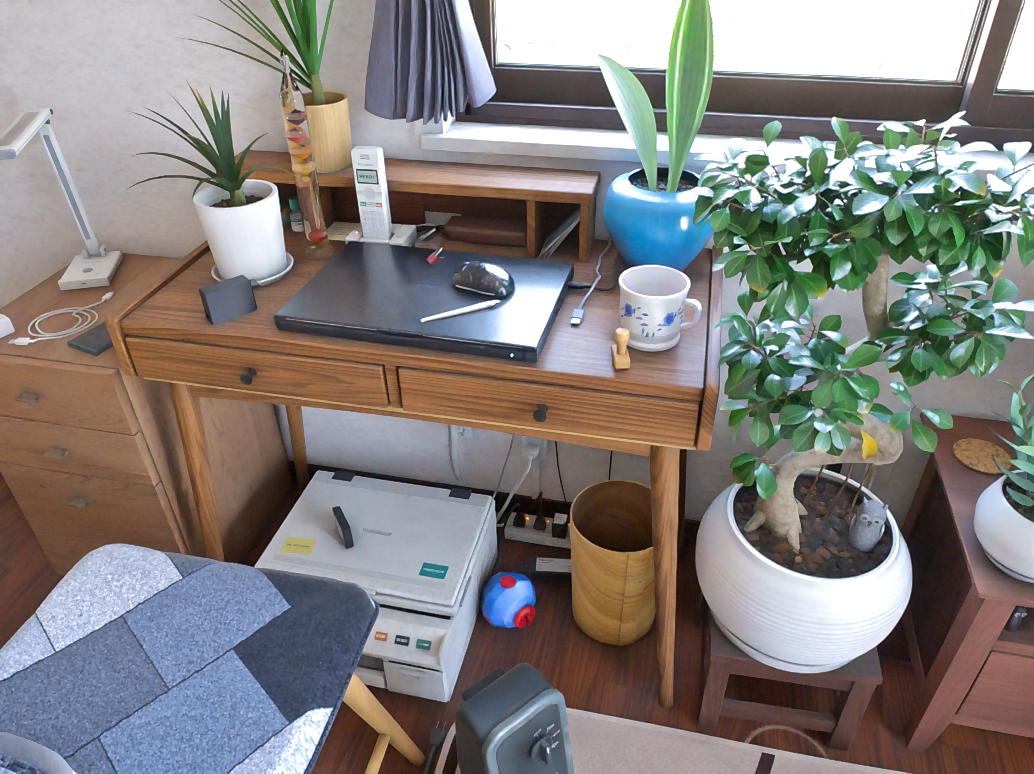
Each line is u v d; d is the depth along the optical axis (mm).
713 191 917
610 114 1298
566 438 1110
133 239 1591
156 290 1210
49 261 1679
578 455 1657
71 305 1416
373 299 1118
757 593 1115
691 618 1547
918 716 1276
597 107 1302
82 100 1429
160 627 992
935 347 917
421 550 1457
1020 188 800
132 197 1531
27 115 1319
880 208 843
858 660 1210
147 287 1205
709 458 1582
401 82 1151
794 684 1421
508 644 1504
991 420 1356
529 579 1636
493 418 1073
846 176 813
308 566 1429
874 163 877
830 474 1262
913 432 1021
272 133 1382
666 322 1011
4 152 1186
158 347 1140
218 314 1118
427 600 1368
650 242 1124
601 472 1670
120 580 1050
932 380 1369
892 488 1523
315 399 1146
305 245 1340
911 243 829
